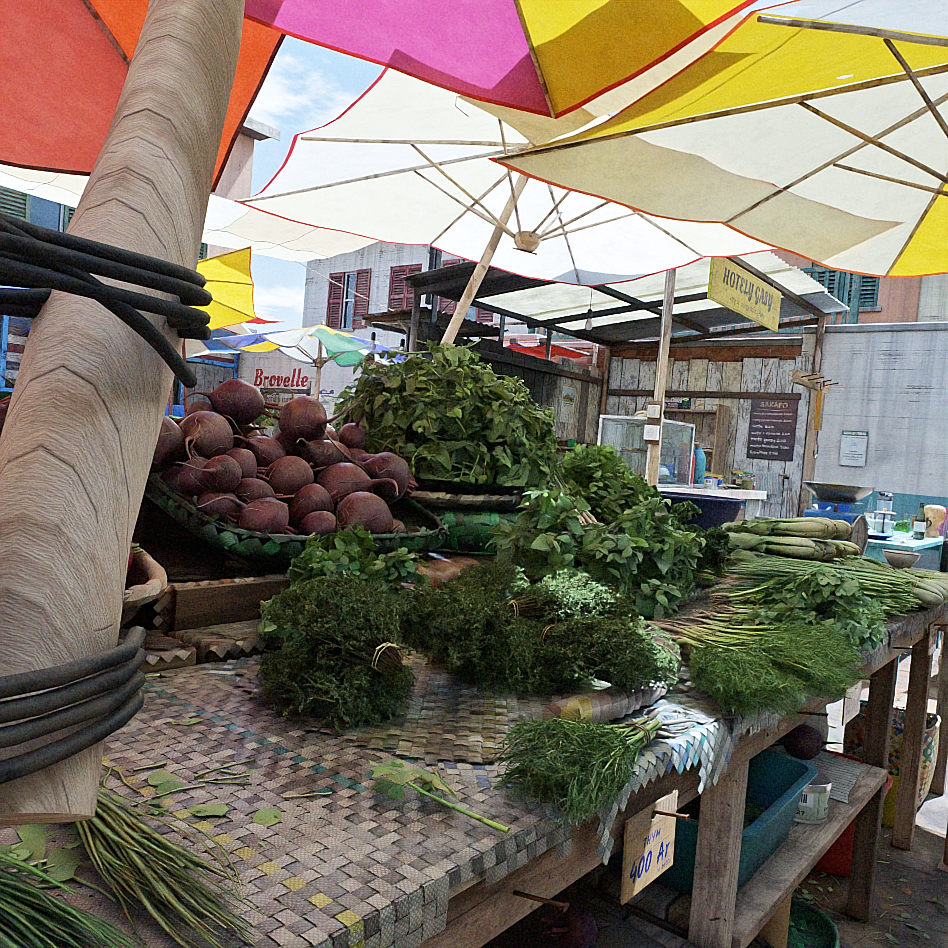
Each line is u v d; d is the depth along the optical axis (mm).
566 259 4757
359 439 1639
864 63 2158
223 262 6850
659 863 820
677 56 2088
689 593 1659
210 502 1143
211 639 1022
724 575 1910
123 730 751
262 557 1160
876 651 1491
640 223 4036
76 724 253
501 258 4685
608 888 1267
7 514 270
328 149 3276
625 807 780
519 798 675
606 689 911
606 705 863
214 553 1319
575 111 2512
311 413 1446
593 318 7314
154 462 1229
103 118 2417
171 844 510
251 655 1042
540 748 694
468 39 2121
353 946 480
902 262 3587
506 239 4474
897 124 2585
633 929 1136
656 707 892
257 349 8283
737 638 1252
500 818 636
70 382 290
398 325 7172
